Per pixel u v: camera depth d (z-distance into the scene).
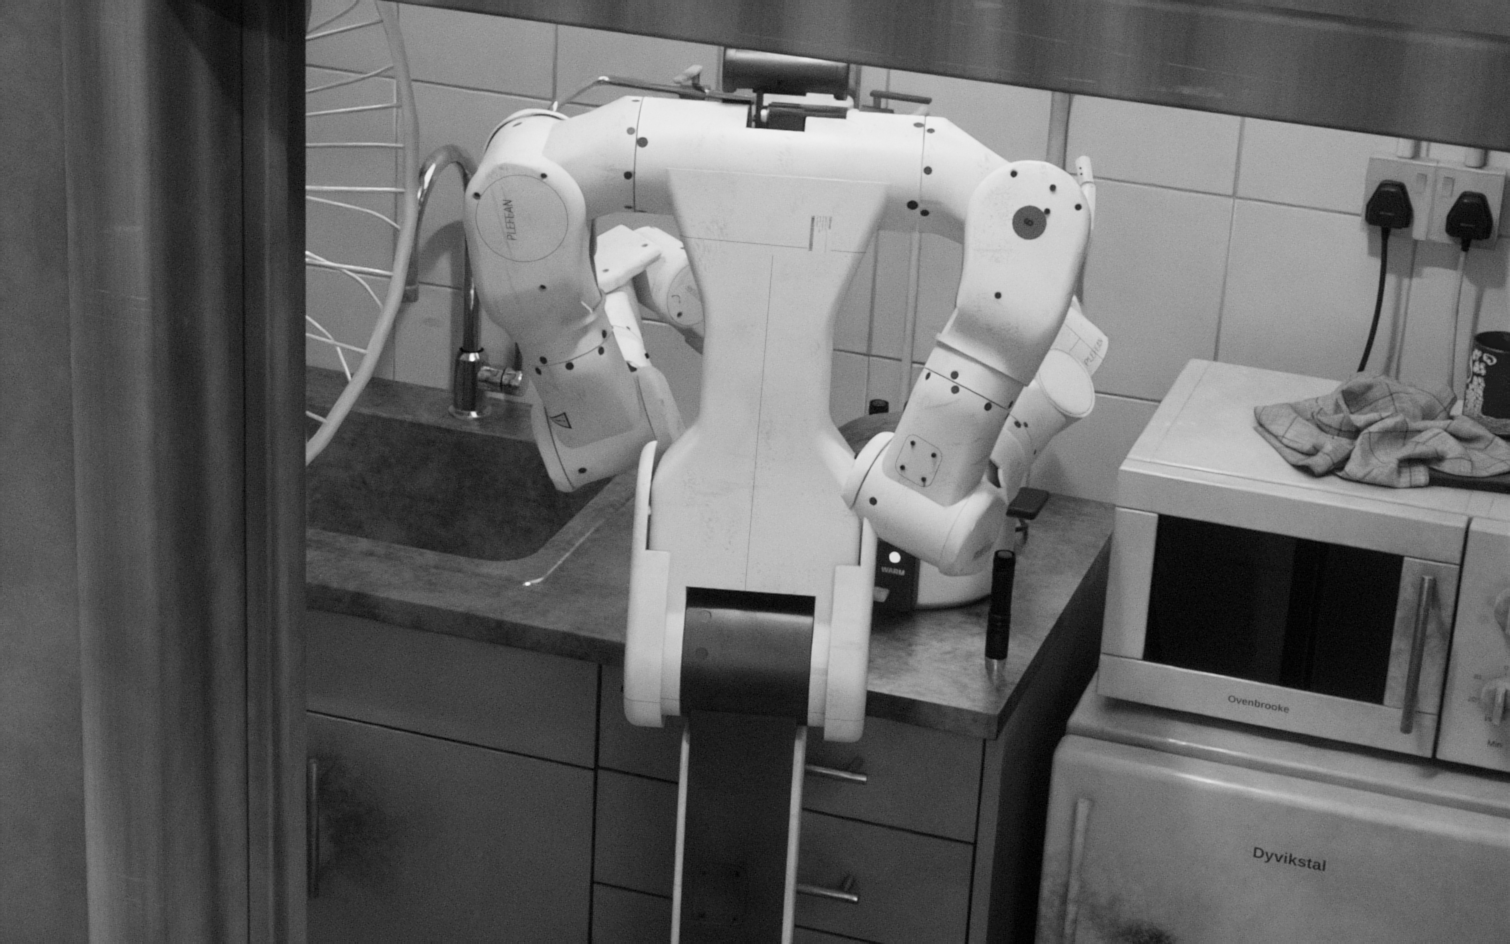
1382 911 3.182
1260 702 3.261
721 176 2.796
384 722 3.503
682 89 3.651
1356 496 3.185
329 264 1.556
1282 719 3.260
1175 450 3.269
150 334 1.203
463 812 3.510
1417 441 3.236
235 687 1.326
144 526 1.232
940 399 2.801
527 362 2.922
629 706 2.916
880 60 1.070
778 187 2.795
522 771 3.466
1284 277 3.579
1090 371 3.143
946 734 3.281
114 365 1.211
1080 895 3.287
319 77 3.887
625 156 2.799
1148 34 1.037
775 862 2.974
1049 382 3.072
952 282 3.711
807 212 2.799
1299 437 3.296
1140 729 3.284
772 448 2.857
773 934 2.999
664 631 2.900
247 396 1.285
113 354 1.210
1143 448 3.270
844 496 2.862
